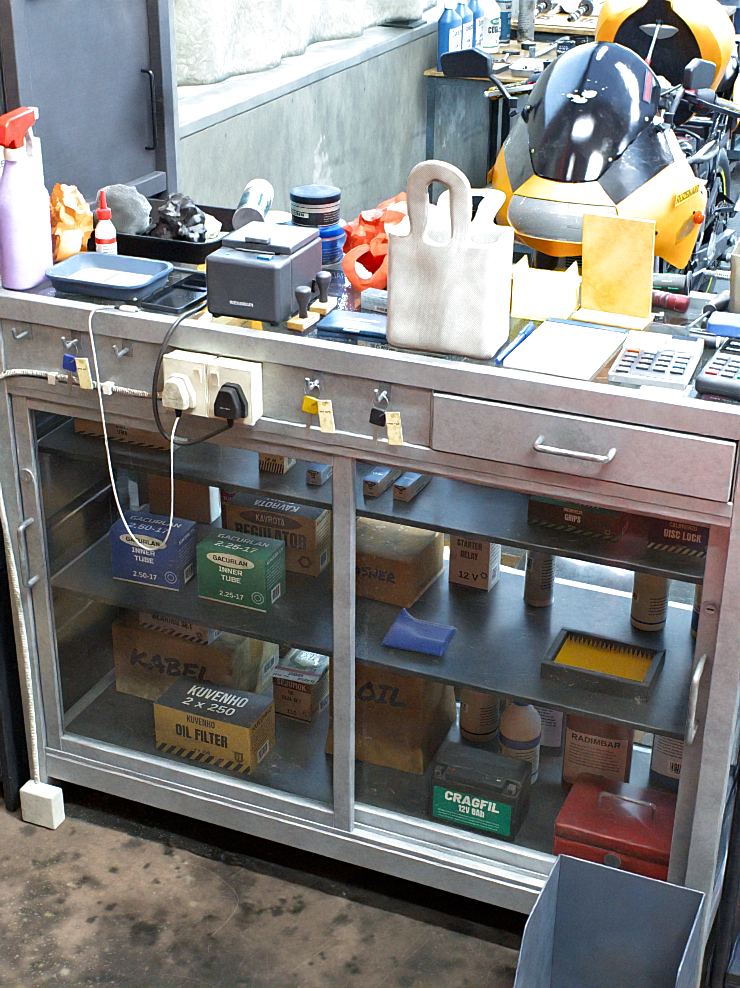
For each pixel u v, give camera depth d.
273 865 2.645
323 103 4.612
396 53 5.075
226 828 2.735
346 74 4.730
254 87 4.260
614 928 2.267
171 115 3.408
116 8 3.190
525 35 5.709
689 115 4.195
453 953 2.455
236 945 2.467
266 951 2.456
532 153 3.532
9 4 2.833
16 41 2.867
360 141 4.928
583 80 3.512
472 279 2.040
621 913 2.250
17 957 2.439
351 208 4.959
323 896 2.575
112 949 2.457
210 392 2.198
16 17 2.853
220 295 2.210
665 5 3.989
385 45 4.966
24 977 2.400
